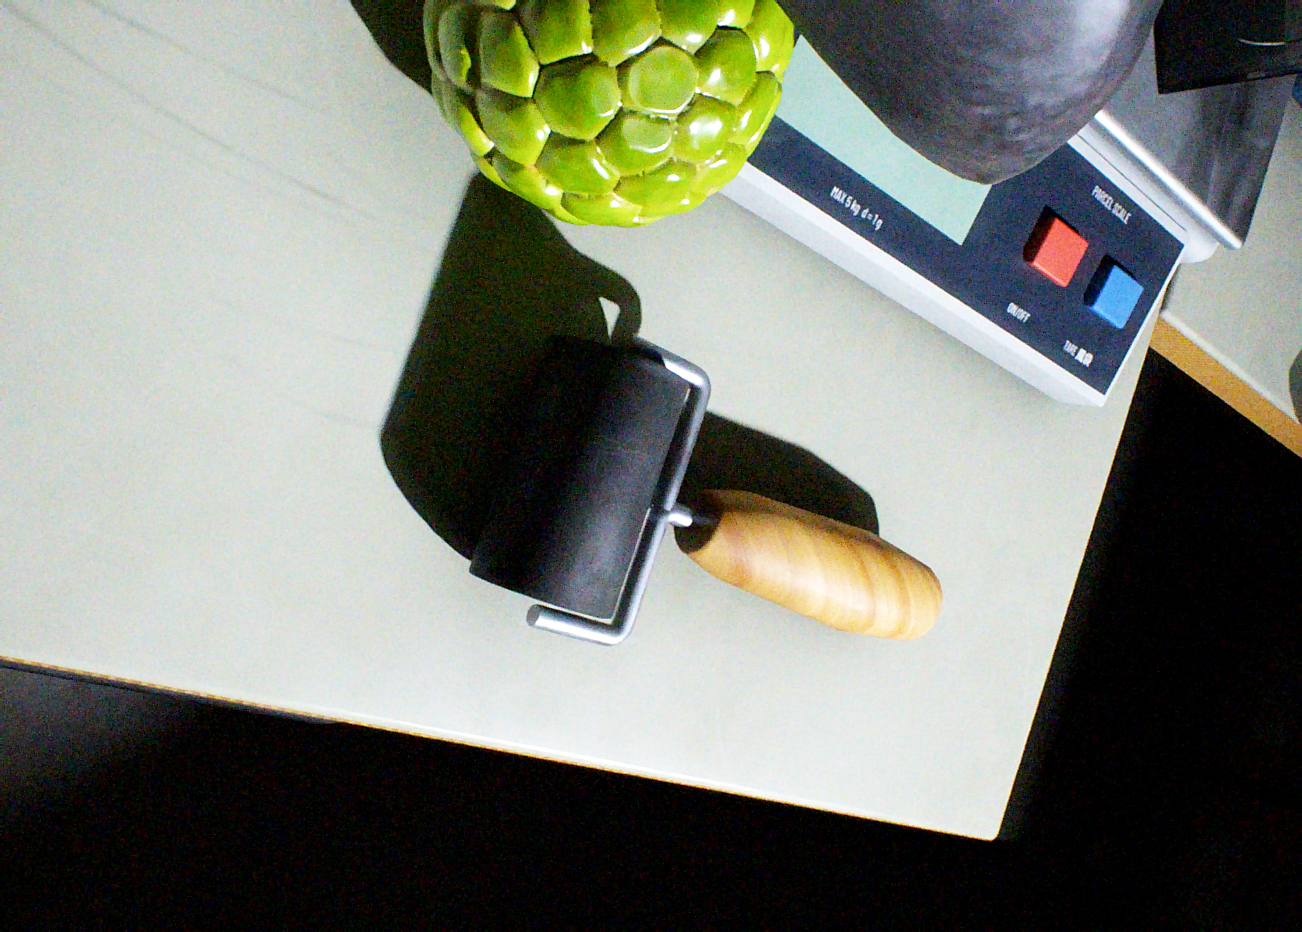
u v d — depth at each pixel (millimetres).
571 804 1374
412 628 280
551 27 207
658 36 210
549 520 261
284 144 246
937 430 383
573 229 291
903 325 366
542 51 210
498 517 268
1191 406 2049
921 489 382
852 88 100
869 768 387
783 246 332
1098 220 363
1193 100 362
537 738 306
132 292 233
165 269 236
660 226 306
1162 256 385
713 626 337
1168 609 2104
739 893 1561
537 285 287
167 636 247
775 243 330
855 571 324
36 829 1030
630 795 1426
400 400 270
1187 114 361
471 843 1300
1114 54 83
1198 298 464
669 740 334
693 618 332
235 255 244
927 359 375
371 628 274
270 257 248
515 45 210
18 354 223
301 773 1169
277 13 242
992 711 422
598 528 263
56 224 224
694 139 222
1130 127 345
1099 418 435
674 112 217
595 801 1395
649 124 217
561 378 266
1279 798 2112
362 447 266
